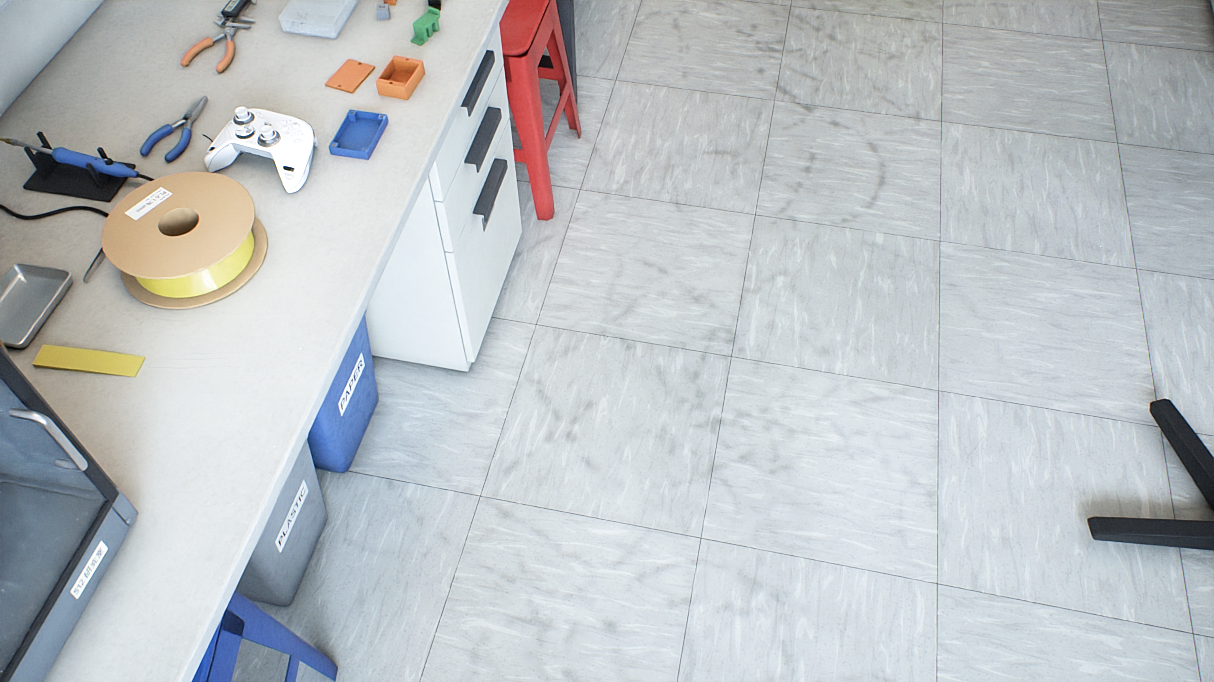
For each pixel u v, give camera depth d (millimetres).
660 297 2295
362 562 1897
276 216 1435
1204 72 2773
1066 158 2567
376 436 2070
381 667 1773
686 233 2419
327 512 1963
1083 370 2156
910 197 2487
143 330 1308
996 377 2147
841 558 1892
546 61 2582
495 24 1735
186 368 1270
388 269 1921
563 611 1833
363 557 1903
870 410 2098
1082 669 1760
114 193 1461
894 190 2503
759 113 2690
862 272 2335
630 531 1931
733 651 1784
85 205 1452
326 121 1563
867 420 2082
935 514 1947
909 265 2347
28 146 1451
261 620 1481
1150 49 2839
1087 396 2114
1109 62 2806
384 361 2190
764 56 2843
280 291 1347
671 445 2049
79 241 1408
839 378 2149
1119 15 2940
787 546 1908
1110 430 2062
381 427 2084
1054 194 2487
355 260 1381
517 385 2146
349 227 1420
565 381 2152
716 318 2255
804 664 1769
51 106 1590
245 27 1708
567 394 2131
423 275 1912
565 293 2305
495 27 1738
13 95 1597
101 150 1451
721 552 1902
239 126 1463
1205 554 1892
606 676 1759
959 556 1893
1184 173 2527
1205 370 2153
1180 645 1785
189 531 1129
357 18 1729
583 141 2629
